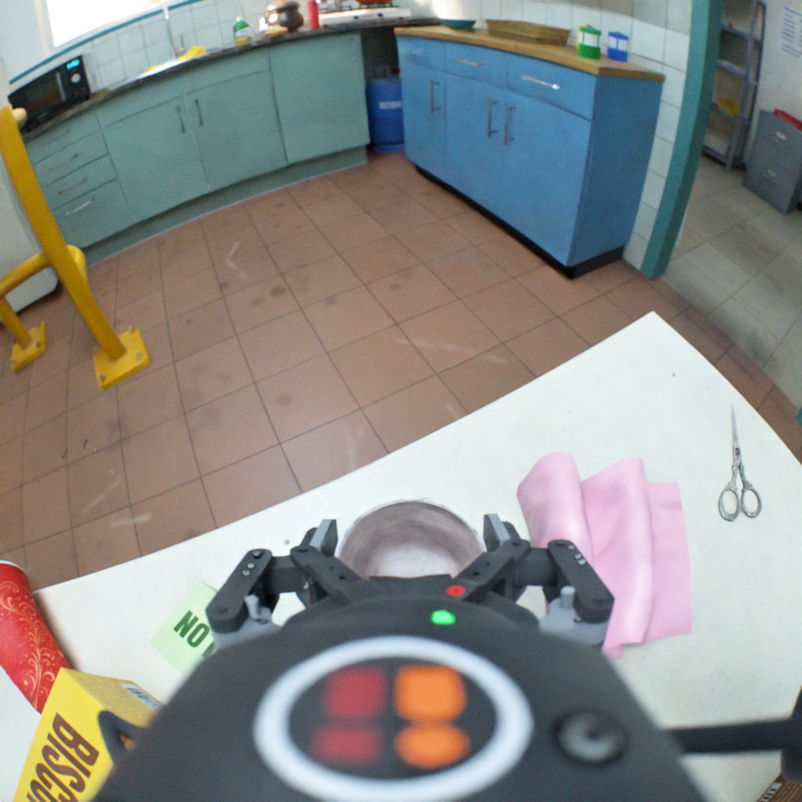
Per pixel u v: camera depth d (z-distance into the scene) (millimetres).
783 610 166
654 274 1556
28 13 1044
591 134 1106
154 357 1440
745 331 1343
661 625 191
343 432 1194
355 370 1343
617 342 359
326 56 1796
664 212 1359
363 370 1341
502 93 1344
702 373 327
